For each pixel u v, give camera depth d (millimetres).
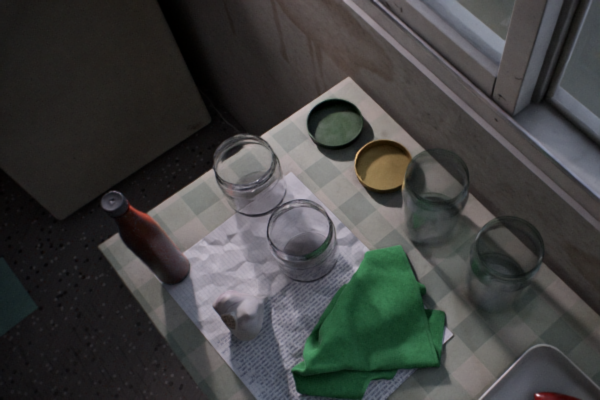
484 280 822
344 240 846
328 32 952
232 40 1415
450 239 847
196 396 1604
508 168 771
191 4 1505
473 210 866
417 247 842
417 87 830
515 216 838
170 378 1624
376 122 929
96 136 1629
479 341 787
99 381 1621
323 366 736
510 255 837
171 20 1802
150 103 1677
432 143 903
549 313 802
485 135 765
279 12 1066
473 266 830
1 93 1344
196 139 1936
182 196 877
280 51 1193
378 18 814
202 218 862
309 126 924
